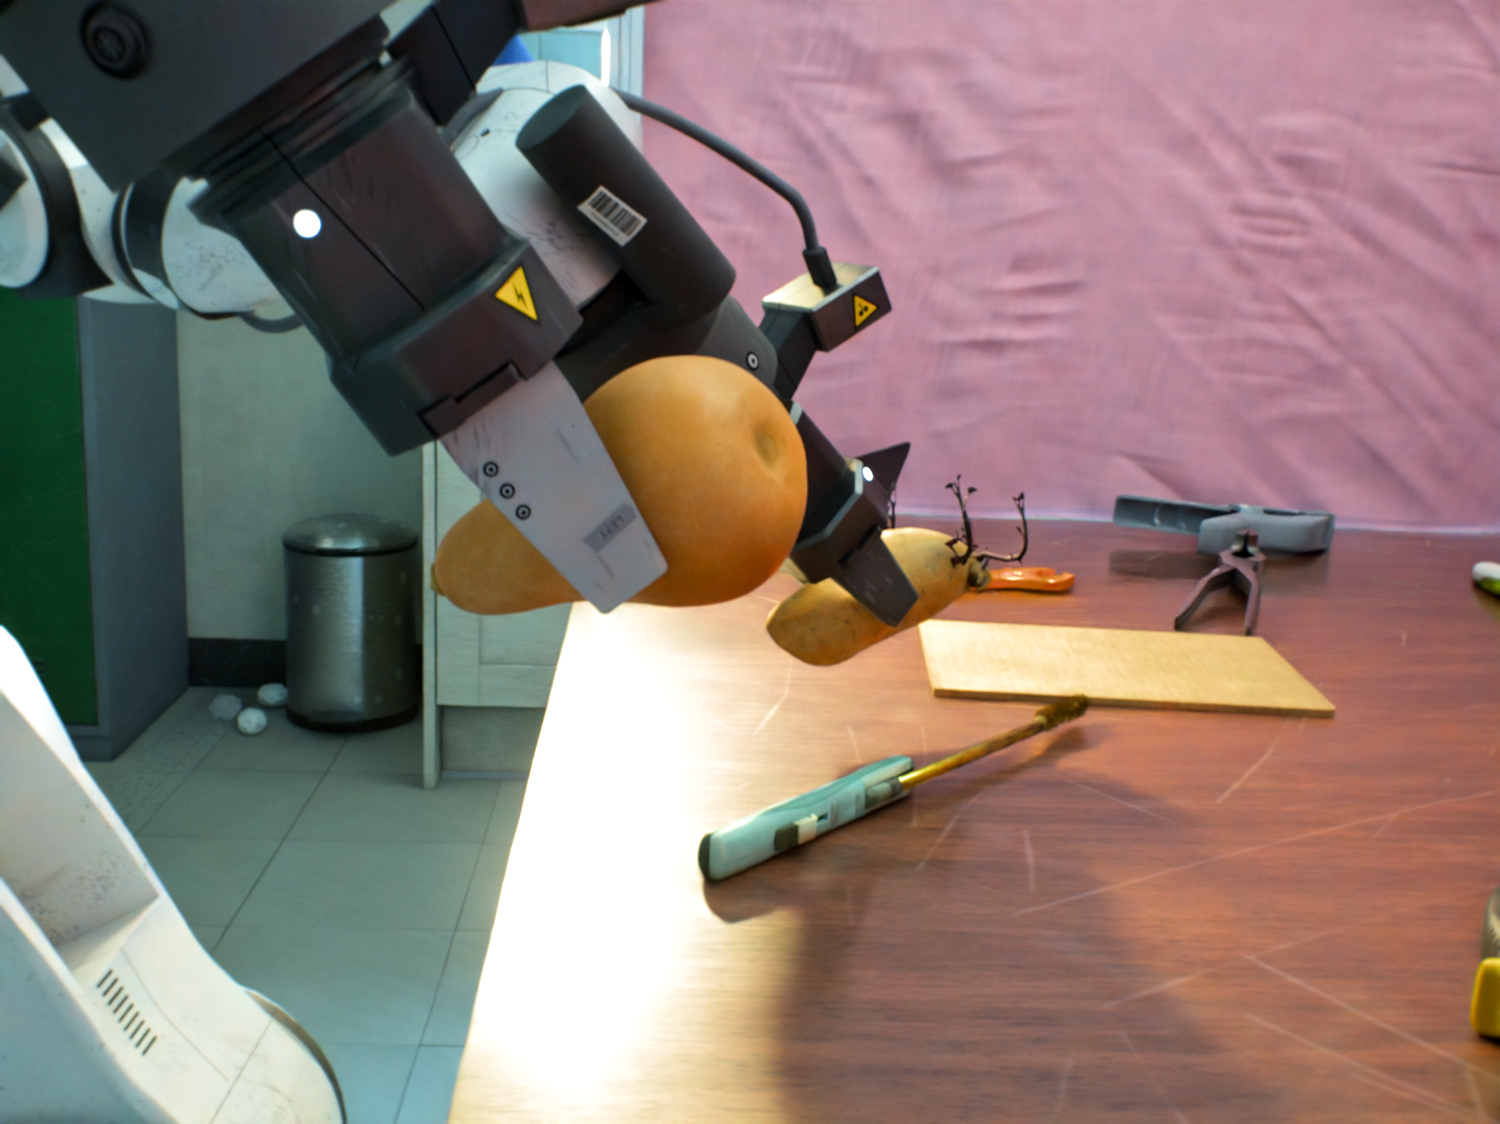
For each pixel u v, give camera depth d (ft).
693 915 1.775
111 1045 1.840
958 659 2.850
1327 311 4.359
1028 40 4.134
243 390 9.918
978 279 4.264
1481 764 2.430
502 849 7.869
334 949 6.723
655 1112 1.378
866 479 2.245
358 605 9.350
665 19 4.059
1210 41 4.154
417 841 7.921
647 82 4.091
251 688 10.312
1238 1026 1.576
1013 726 2.516
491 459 1.178
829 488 2.246
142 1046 1.896
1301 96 4.213
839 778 2.241
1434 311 4.351
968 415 4.340
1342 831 2.121
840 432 4.323
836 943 1.721
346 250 1.120
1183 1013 1.598
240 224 1.102
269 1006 2.201
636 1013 1.549
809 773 2.256
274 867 7.534
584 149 1.839
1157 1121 1.399
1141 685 2.733
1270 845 2.060
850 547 2.220
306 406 9.960
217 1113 1.930
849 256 4.223
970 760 2.262
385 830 8.043
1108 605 3.389
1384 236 4.318
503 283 1.116
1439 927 1.830
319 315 1.134
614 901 1.802
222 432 9.968
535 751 8.837
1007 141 4.187
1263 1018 1.595
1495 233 4.312
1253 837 2.086
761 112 4.145
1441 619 3.395
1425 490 4.457
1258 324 4.338
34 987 1.797
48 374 8.330
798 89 4.142
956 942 1.736
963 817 2.111
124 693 8.992
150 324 9.240
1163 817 2.144
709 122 4.133
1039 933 1.768
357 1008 6.235
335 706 9.459
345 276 1.125
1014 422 4.359
